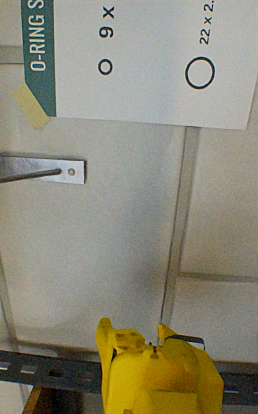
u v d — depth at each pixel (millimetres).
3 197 241
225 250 246
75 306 287
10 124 215
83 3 175
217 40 179
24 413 232
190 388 115
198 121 201
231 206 228
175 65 187
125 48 185
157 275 263
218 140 207
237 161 213
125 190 230
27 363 282
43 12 179
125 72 191
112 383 117
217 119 199
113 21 178
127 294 275
